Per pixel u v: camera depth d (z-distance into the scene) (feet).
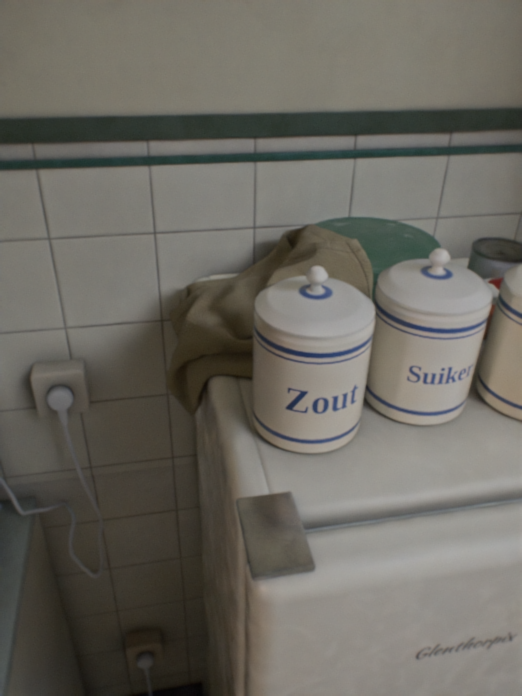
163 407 3.476
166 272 3.022
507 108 2.922
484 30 2.710
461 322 1.761
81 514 3.832
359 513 1.701
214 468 2.309
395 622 1.650
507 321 1.912
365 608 1.584
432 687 1.901
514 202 3.198
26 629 3.196
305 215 3.003
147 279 3.023
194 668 5.035
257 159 2.794
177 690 5.123
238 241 3.008
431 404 1.919
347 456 1.852
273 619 1.538
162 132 2.656
